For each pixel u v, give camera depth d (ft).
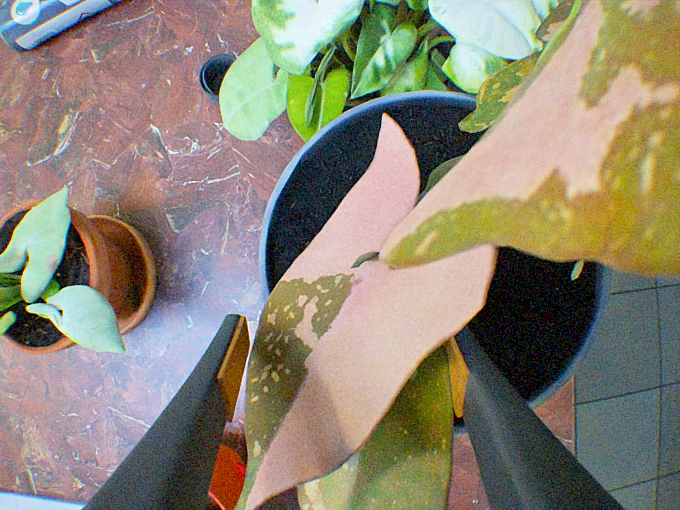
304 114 0.787
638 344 4.078
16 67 1.485
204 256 1.409
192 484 0.184
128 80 1.460
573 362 0.421
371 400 0.237
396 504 0.265
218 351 0.262
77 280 1.065
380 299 0.281
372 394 0.239
